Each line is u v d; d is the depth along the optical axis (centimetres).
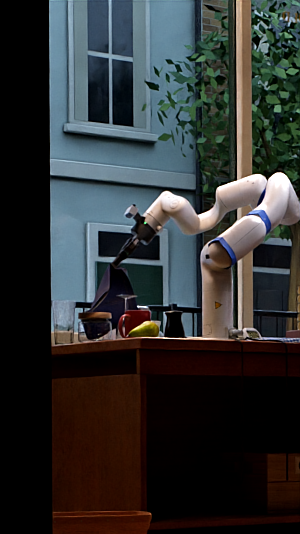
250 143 563.1
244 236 467.4
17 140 227.3
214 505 539.0
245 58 561.8
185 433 531.8
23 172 227.3
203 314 475.7
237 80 562.5
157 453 525.1
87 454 467.2
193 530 458.5
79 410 470.8
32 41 228.1
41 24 229.0
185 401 531.8
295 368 475.9
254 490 487.8
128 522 381.2
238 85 562.1
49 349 229.8
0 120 225.7
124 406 449.8
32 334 228.1
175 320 466.0
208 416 537.5
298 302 549.1
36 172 228.5
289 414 551.6
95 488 463.5
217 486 539.7
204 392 536.5
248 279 562.6
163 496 526.6
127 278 501.4
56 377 502.3
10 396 226.7
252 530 471.2
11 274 226.3
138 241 499.9
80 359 507.6
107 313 483.7
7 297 225.8
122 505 451.1
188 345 449.6
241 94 561.0
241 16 560.9
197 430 534.8
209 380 537.7
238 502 495.3
